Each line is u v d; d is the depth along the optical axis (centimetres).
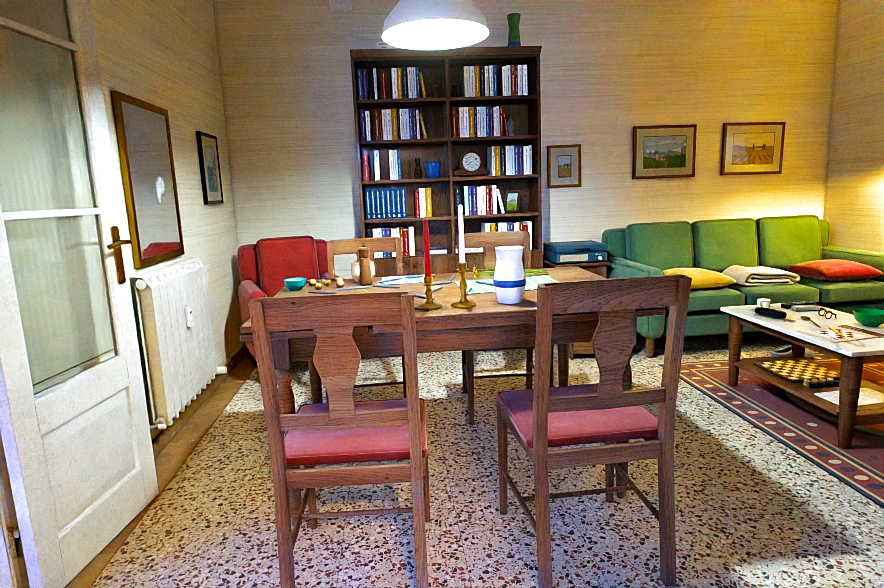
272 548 186.0
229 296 386.9
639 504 202.6
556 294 140.9
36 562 160.1
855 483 209.6
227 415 301.9
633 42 418.0
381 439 159.9
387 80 404.1
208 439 272.7
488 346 193.2
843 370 232.3
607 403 151.0
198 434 279.0
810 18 427.2
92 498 184.7
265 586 168.0
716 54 425.2
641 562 171.7
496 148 394.3
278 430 146.1
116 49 241.2
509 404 182.7
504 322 184.1
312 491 193.3
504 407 182.3
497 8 405.1
